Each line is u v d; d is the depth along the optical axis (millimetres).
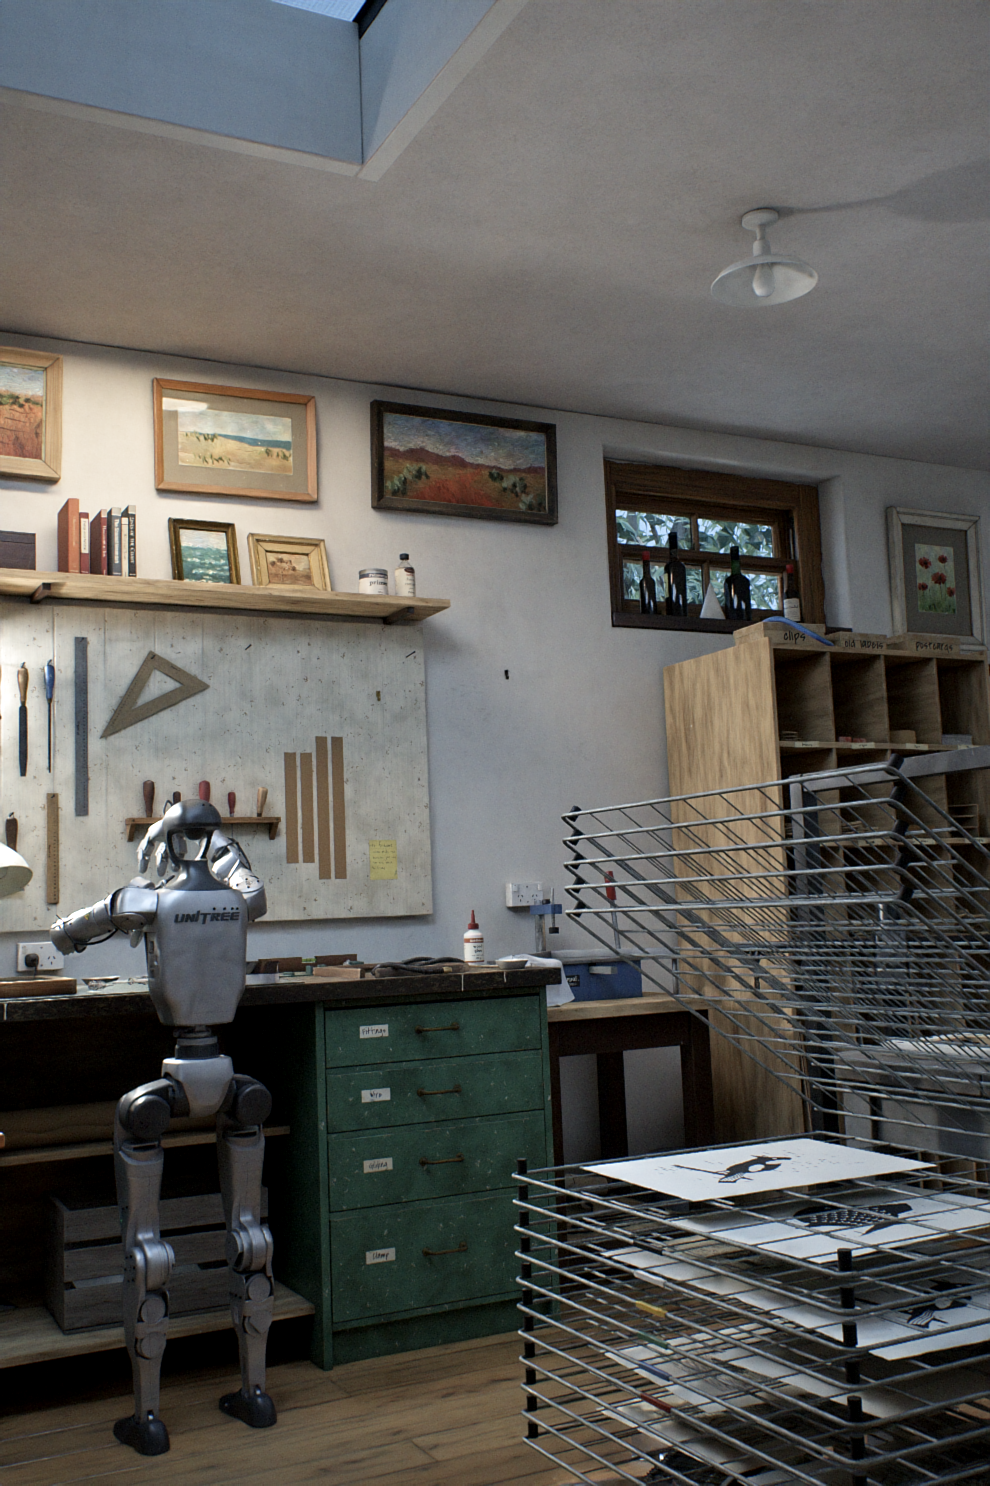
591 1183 4443
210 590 4054
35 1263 3790
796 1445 1585
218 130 3115
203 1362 3484
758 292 3565
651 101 3059
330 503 4501
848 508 5484
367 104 3259
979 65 2975
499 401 4833
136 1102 2990
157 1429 2905
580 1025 4013
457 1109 3609
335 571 4480
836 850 4509
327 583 4384
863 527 5507
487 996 3989
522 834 4667
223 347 4286
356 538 4527
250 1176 3134
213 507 4324
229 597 4145
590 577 4908
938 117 3170
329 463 4516
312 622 4383
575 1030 4003
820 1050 2242
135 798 4070
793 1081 4313
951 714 5006
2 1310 3495
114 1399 3237
